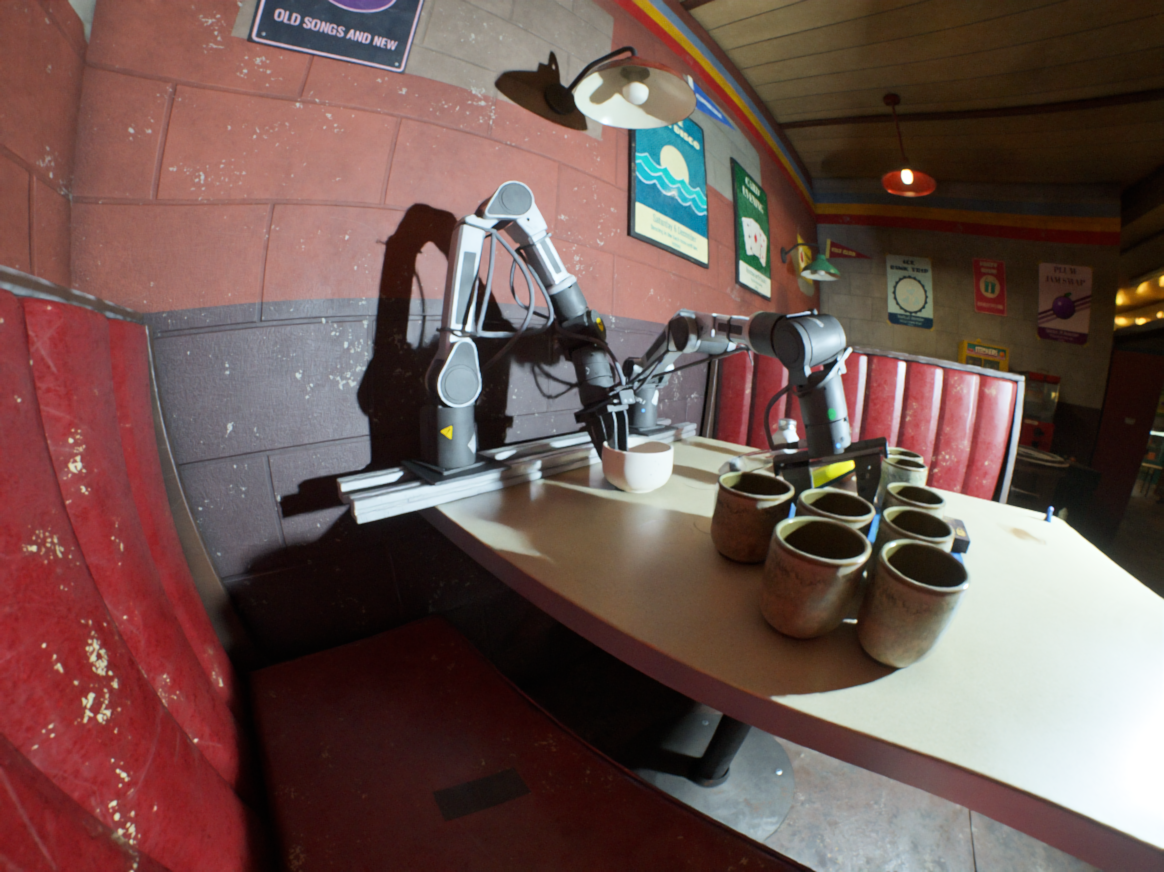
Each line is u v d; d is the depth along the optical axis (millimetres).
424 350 658
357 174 476
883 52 875
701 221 1212
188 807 112
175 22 167
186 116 232
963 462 769
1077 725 82
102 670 99
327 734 347
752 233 1550
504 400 805
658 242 1055
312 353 508
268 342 447
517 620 934
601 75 548
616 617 302
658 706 934
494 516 491
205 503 392
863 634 214
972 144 1171
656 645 266
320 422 539
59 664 71
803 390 389
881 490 484
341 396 560
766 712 197
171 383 331
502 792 328
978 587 253
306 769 277
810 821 462
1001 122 900
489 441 796
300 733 329
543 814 300
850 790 507
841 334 367
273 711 345
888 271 2291
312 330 500
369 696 447
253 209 366
